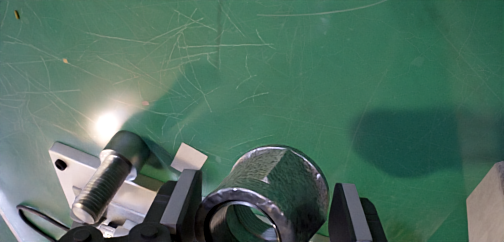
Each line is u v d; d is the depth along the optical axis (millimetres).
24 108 289
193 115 236
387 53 172
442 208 227
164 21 196
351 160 223
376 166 220
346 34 172
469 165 199
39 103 277
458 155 197
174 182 143
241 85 210
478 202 199
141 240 104
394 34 165
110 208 319
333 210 147
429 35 160
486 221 183
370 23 165
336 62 184
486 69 161
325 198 156
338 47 178
